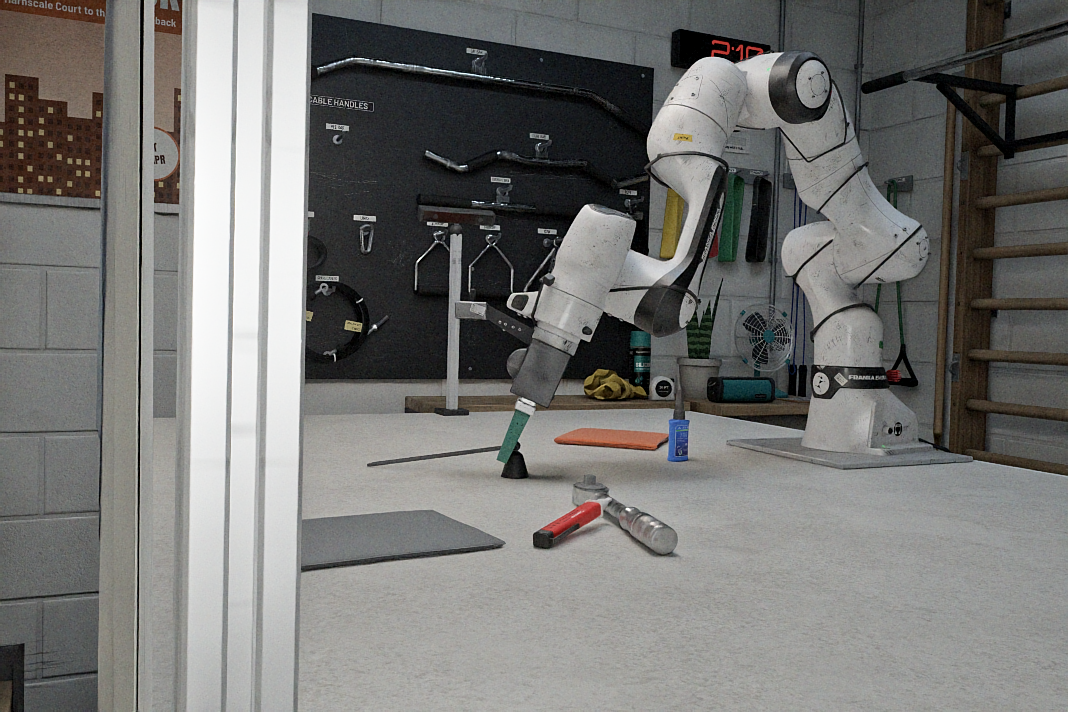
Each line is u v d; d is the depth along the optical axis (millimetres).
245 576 246
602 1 2816
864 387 1500
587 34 2800
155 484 1107
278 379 241
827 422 1519
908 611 688
